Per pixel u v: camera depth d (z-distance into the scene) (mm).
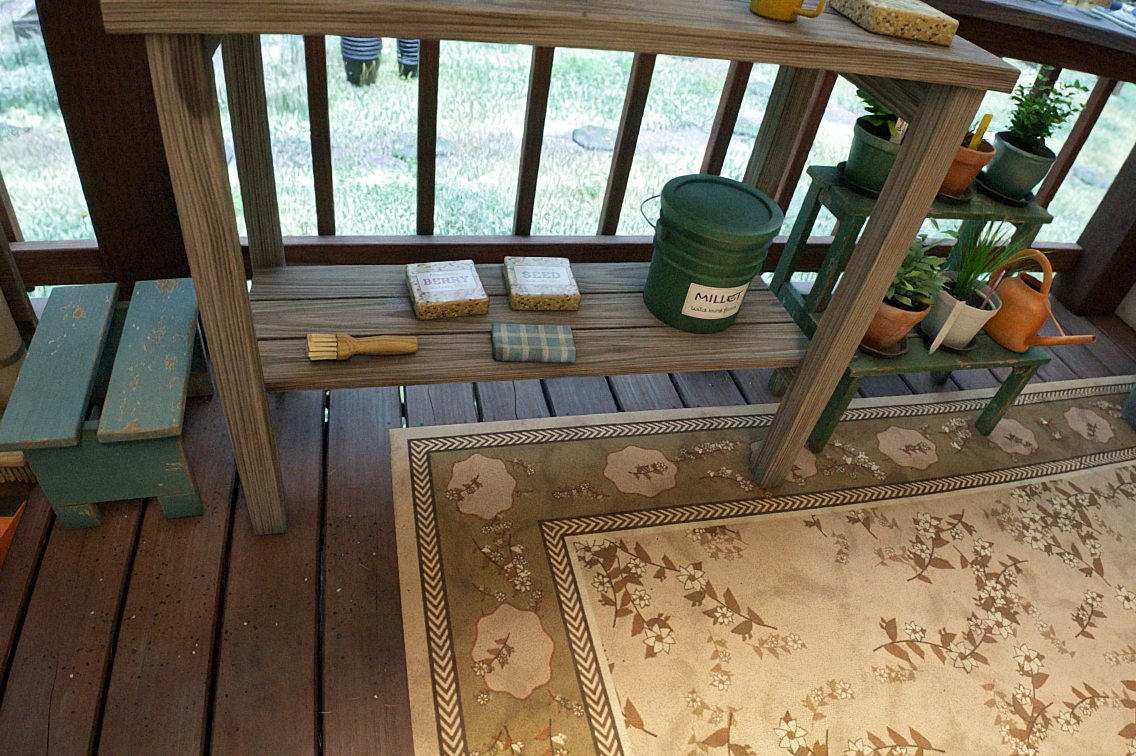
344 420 1285
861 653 1034
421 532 1113
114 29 568
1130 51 1358
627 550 1134
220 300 783
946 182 1241
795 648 1030
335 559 1063
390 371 995
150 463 987
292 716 876
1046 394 1606
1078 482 1381
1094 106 1612
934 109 825
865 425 1440
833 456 1357
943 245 1770
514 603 1037
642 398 1431
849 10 813
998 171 1279
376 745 863
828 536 1204
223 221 721
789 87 1129
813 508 1250
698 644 1020
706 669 991
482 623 1006
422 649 965
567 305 1149
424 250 1469
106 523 1052
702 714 938
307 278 1141
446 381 1013
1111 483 1388
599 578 1087
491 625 1006
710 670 990
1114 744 933
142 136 1097
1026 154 1225
